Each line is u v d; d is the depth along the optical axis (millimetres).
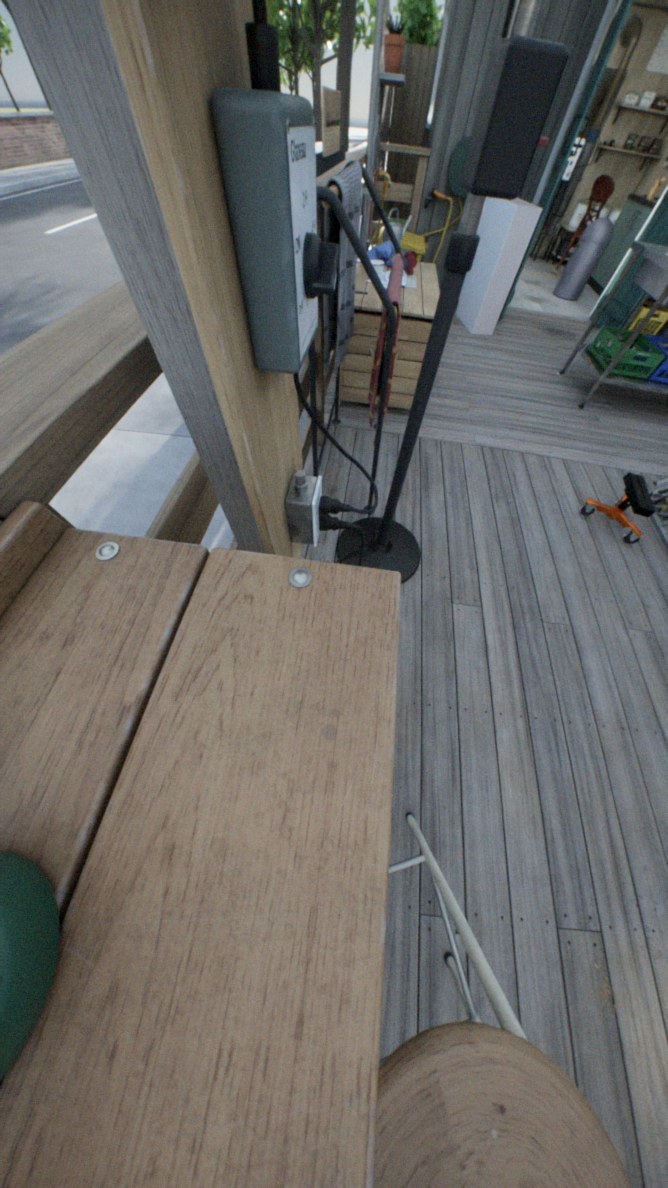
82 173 177
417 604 1337
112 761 159
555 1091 267
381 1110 257
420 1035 292
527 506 1694
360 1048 114
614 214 4134
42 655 184
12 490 204
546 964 788
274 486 394
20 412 228
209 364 221
